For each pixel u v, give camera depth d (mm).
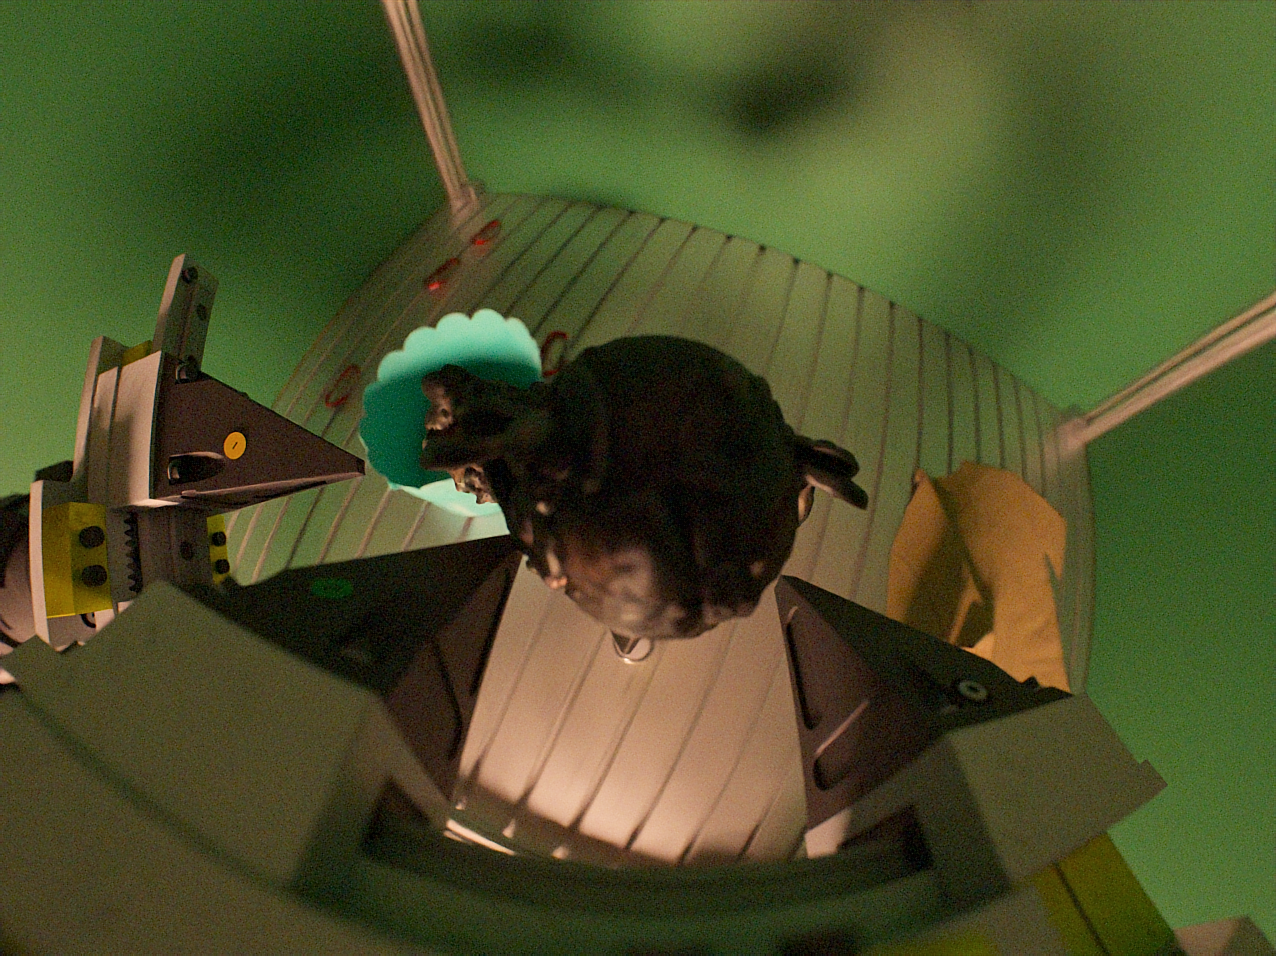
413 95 409
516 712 352
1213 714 136
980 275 417
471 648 60
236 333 360
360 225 493
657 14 275
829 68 276
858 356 509
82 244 125
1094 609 365
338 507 422
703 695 373
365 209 483
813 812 52
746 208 533
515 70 387
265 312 397
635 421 59
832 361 503
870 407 479
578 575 61
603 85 396
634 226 597
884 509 431
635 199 593
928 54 205
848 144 361
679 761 337
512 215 618
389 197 515
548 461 57
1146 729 202
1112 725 250
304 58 223
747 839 310
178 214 204
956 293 471
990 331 485
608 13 284
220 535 89
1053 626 364
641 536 55
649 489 55
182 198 199
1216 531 191
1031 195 269
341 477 88
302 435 80
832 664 65
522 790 321
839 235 502
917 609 386
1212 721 134
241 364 389
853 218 463
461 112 474
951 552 394
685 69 344
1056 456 466
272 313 410
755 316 526
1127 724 229
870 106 297
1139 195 175
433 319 536
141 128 125
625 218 615
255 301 371
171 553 61
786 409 474
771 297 541
